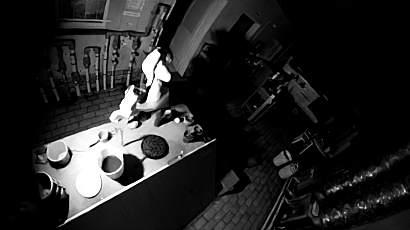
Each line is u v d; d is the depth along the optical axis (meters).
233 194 2.076
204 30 2.368
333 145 6.064
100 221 0.432
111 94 1.587
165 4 1.298
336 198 2.636
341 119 7.033
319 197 2.373
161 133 1.119
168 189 0.976
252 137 3.360
